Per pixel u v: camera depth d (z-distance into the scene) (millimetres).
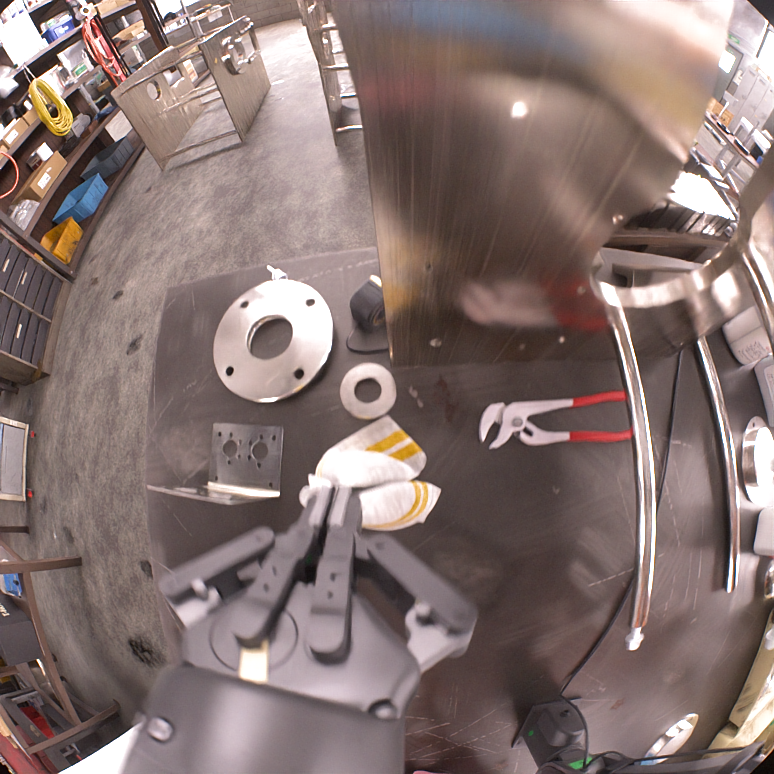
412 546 333
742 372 344
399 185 130
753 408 324
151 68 986
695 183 371
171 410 394
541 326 280
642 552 252
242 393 372
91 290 1287
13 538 924
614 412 353
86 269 1348
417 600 99
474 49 62
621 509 320
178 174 1476
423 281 212
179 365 410
